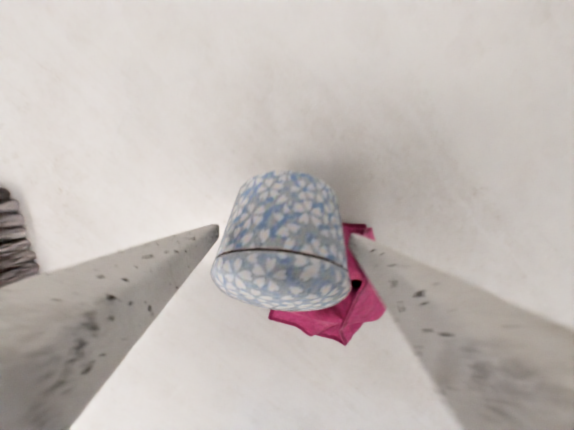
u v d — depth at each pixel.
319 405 0.248
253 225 0.094
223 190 0.200
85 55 0.176
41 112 0.182
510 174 0.209
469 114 0.198
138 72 0.180
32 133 0.185
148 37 0.176
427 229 0.216
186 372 0.233
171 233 0.205
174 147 0.192
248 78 0.185
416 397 0.252
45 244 0.202
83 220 0.200
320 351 0.235
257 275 0.081
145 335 0.223
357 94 0.190
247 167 0.198
